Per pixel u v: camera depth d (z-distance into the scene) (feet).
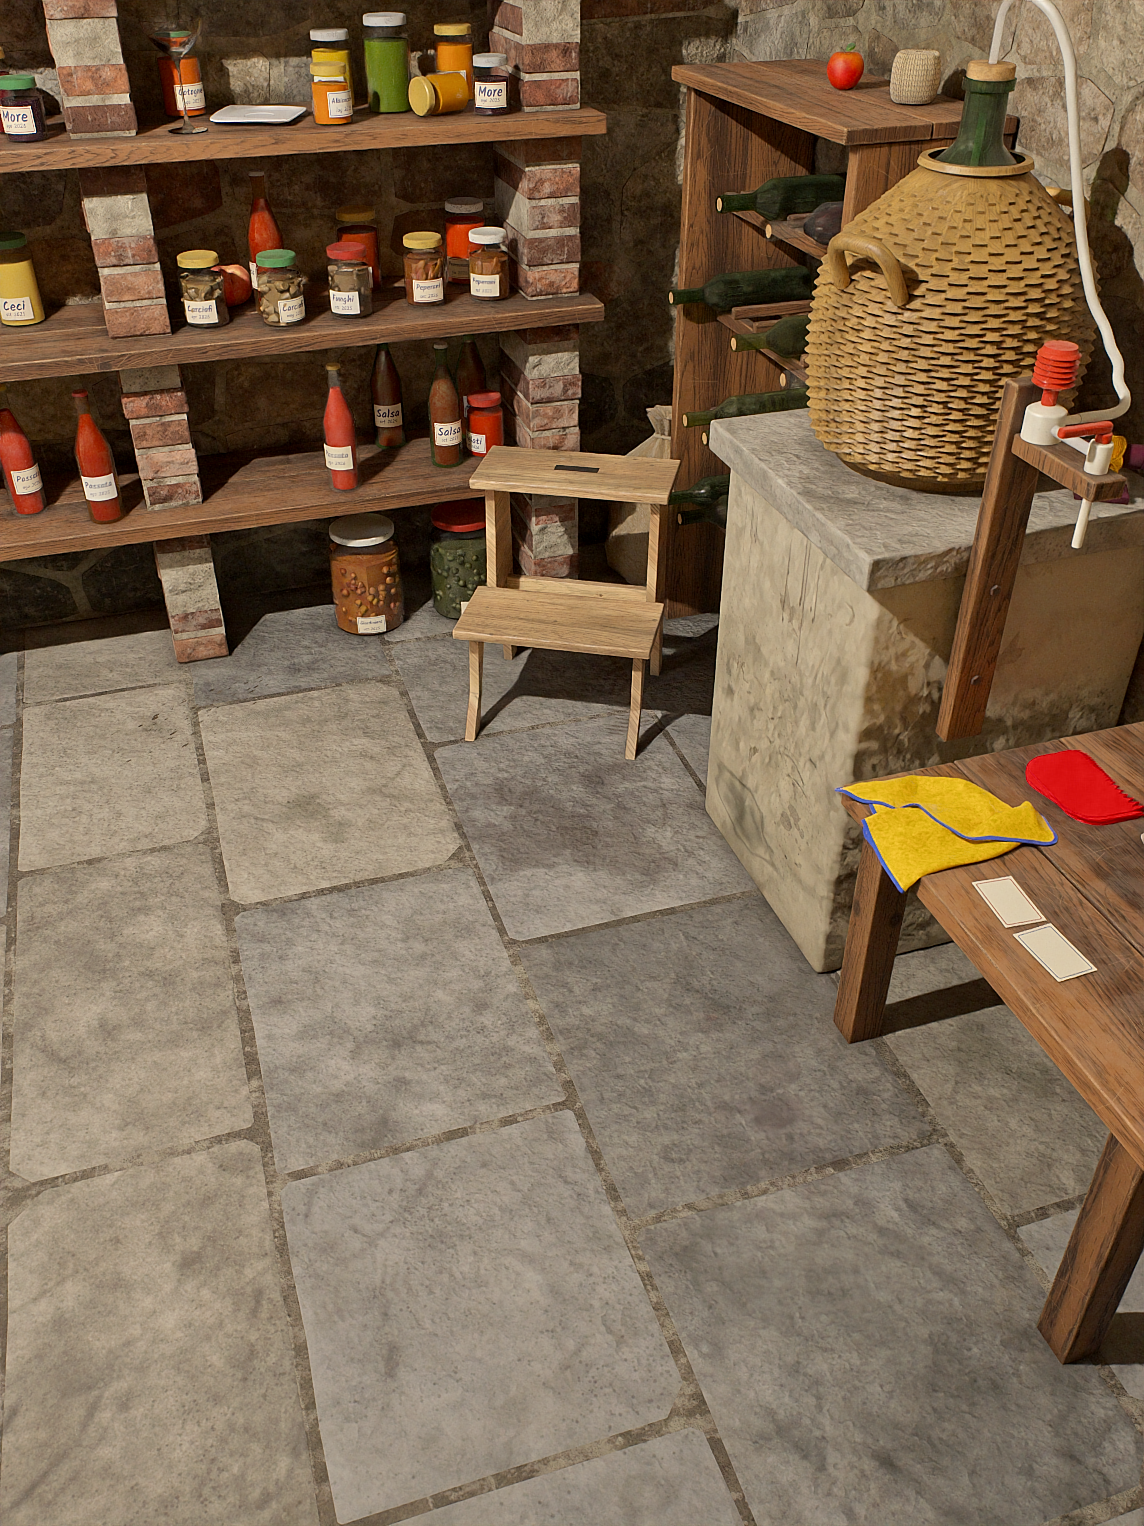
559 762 8.662
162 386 8.554
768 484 6.248
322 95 7.817
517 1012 6.818
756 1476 4.883
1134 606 6.193
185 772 8.586
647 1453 4.953
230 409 9.717
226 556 10.362
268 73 8.562
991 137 6.559
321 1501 4.820
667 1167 6.020
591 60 9.128
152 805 8.296
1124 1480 4.866
